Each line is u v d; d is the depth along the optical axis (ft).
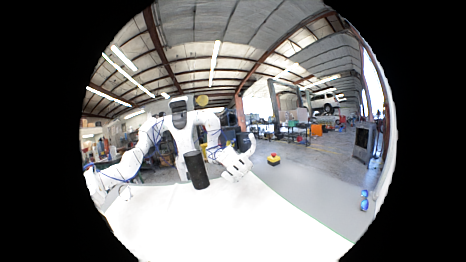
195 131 9.576
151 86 12.042
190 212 0.808
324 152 6.246
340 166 3.443
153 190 1.080
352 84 8.370
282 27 3.706
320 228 0.299
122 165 0.504
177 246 0.268
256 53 11.306
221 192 1.260
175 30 2.705
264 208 0.853
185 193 1.193
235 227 0.631
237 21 3.556
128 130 5.725
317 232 0.277
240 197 1.119
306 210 0.615
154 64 7.242
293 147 9.649
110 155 1.200
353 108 26.751
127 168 0.574
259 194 1.125
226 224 0.675
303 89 27.915
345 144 5.959
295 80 21.245
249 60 13.076
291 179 1.290
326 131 13.040
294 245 0.270
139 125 6.523
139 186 1.037
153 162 7.059
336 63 5.647
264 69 16.618
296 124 9.987
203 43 7.586
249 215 0.784
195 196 1.146
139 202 0.628
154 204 0.752
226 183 1.502
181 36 3.840
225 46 9.143
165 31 2.243
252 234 0.524
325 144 8.010
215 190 1.315
